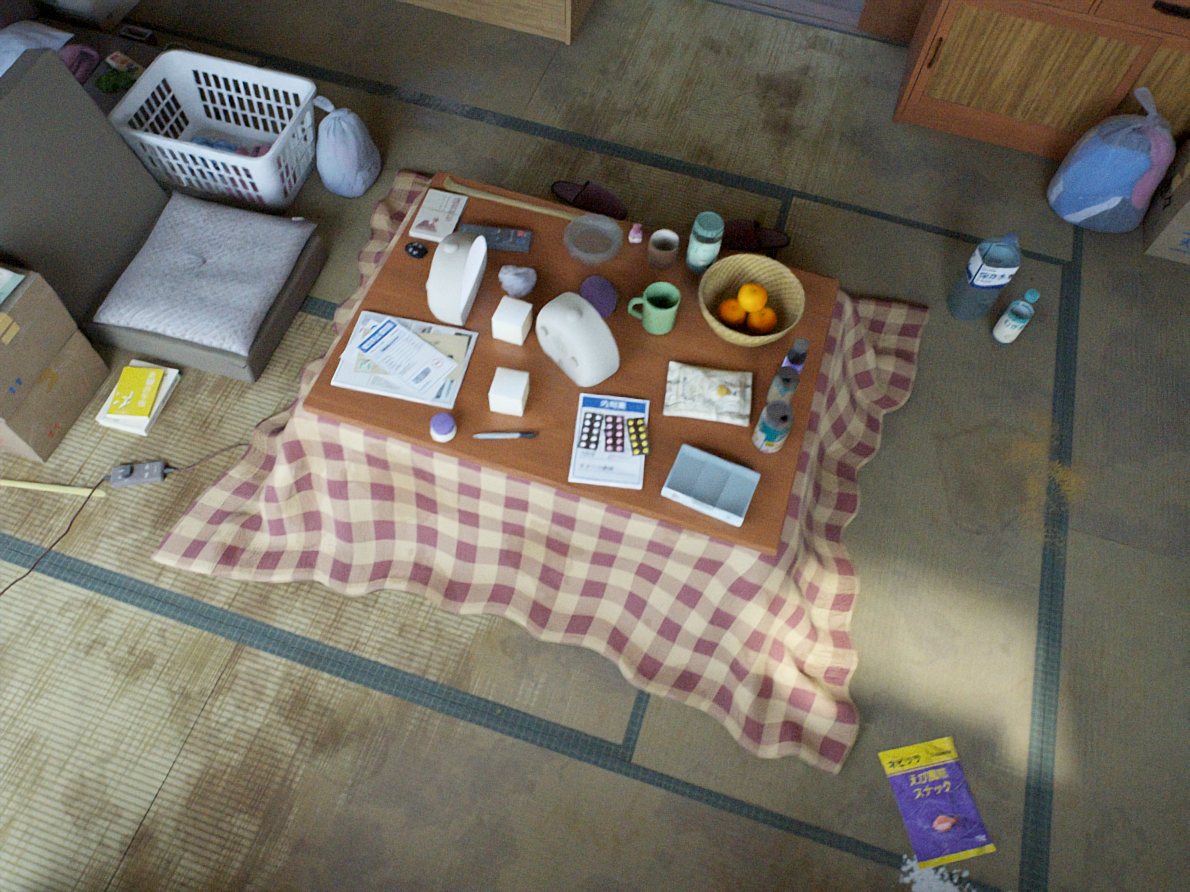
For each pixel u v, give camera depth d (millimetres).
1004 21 2625
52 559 2108
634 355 2008
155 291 2302
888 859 1862
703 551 1856
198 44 3050
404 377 1934
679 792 1911
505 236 2137
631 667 2010
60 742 1905
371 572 2102
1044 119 2841
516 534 2040
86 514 2170
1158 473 2362
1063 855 1881
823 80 3098
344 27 3127
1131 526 2279
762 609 1881
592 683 2019
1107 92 2705
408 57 3062
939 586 2174
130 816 1840
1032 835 1898
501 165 2823
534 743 1948
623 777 1921
